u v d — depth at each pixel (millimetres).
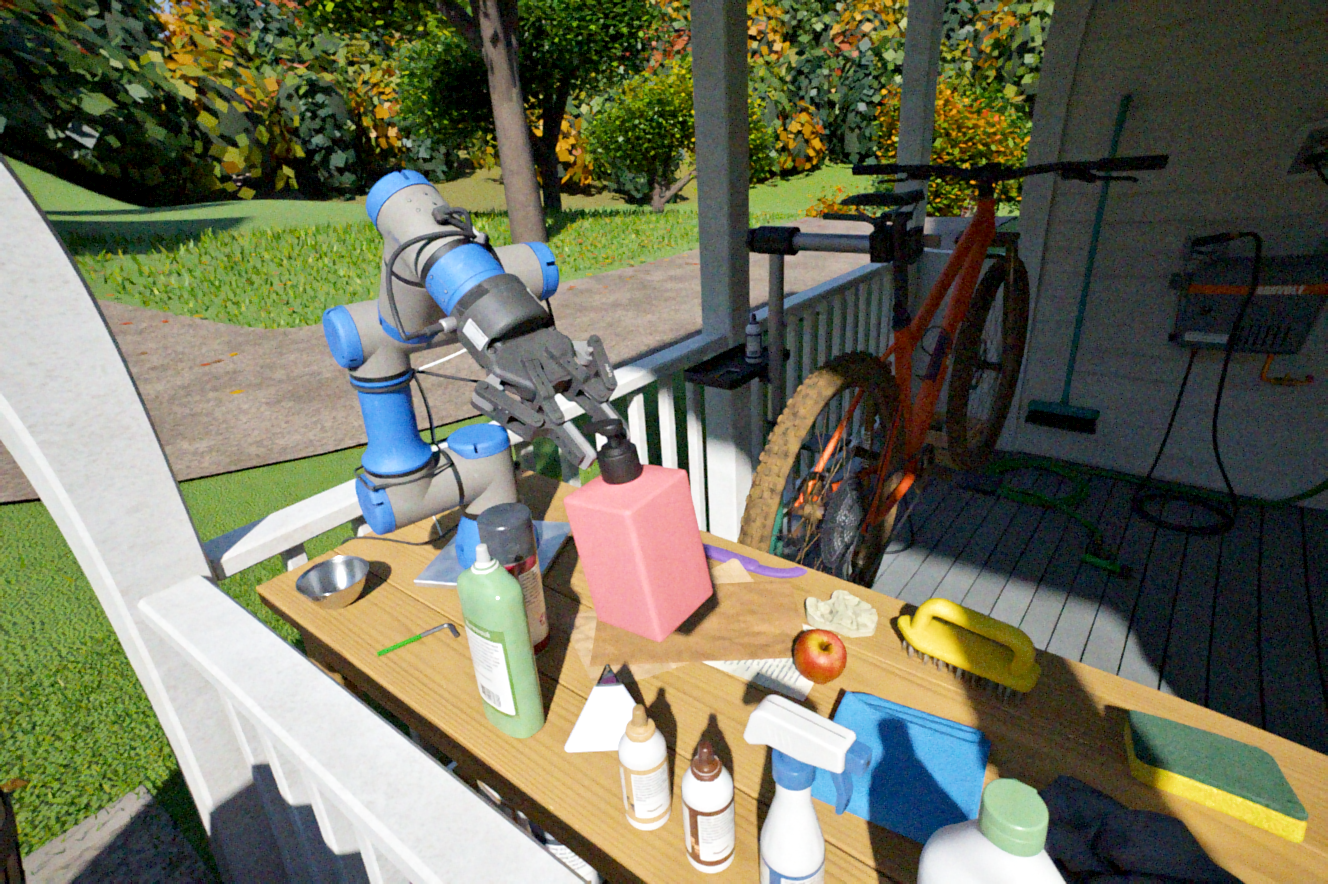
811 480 1575
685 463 3330
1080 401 3003
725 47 1755
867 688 818
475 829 623
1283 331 2393
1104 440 2995
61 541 2999
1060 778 675
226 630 905
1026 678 770
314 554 2770
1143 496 2791
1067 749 726
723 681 840
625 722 752
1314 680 1944
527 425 549
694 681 843
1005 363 2261
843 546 1489
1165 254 2646
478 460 1002
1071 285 2865
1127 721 729
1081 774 699
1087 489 2849
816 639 809
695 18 1772
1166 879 573
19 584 2729
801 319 5660
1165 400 2808
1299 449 2636
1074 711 770
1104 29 2536
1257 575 2332
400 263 616
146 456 954
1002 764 713
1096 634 2099
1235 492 2797
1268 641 2062
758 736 532
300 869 1129
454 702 834
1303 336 2379
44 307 856
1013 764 712
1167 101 2507
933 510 2804
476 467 1003
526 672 744
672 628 581
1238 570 2356
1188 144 2509
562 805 698
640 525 539
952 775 680
